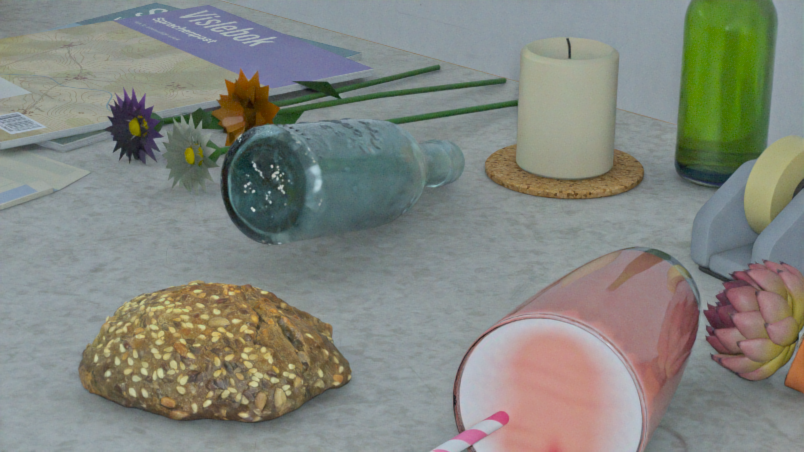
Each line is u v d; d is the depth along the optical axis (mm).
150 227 1069
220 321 852
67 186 1129
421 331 944
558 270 1021
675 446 835
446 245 1052
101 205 1100
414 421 853
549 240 1061
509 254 1041
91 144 1201
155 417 853
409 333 942
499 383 778
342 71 1324
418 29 1963
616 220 1092
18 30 1446
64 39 1388
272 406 841
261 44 1384
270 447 828
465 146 1210
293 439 835
